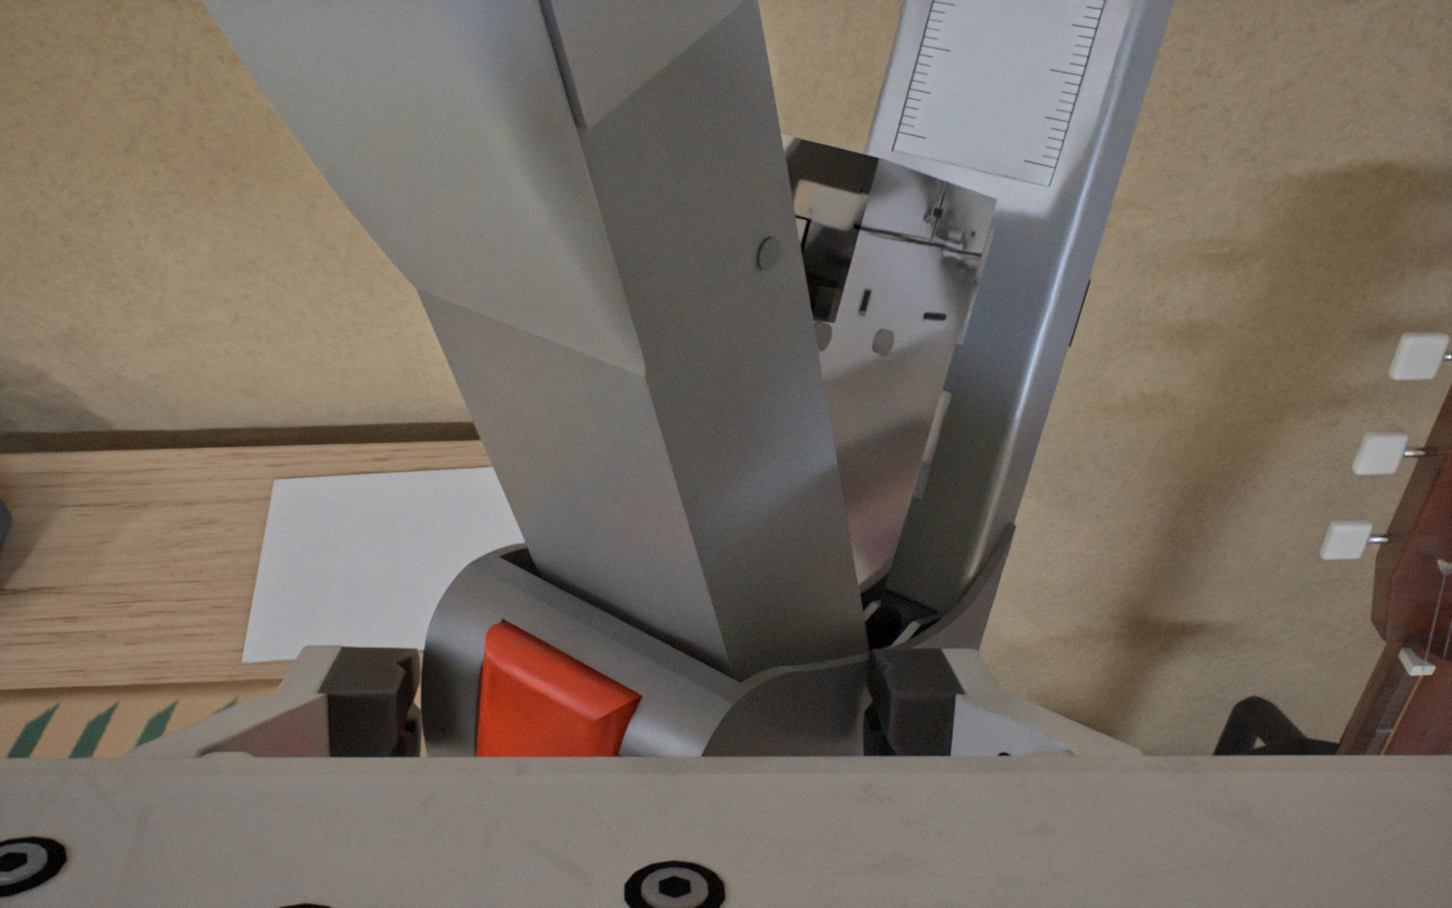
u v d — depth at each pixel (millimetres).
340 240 524
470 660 168
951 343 190
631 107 114
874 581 194
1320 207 541
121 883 104
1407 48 485
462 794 119
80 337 556
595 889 106
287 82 117
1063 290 202
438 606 172
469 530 553
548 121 102
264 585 533
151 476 569
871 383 173
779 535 160
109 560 541
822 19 462
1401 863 114
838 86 483
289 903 103
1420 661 519
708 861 110
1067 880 110
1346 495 694
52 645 514
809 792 122
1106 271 561
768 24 462
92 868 106
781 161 135
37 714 495
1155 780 126
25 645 514
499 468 163
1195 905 107
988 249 206
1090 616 770
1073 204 199
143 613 525
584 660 160
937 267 178
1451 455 466
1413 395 635
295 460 577
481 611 169
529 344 137
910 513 215
